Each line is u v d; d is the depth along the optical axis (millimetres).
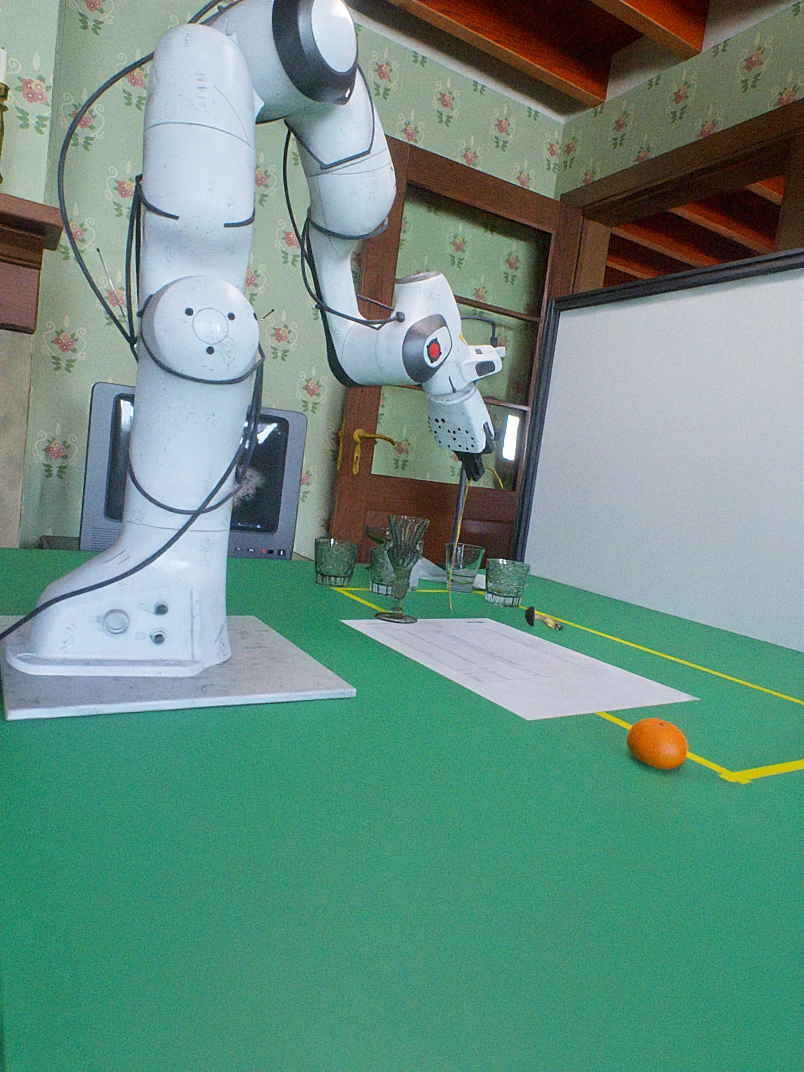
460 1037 300
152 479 698
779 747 736
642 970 358
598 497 1737
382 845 445
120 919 346
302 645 896
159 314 620
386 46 2437
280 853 421
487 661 934
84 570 703
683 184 2376
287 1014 301
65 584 693
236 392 684
